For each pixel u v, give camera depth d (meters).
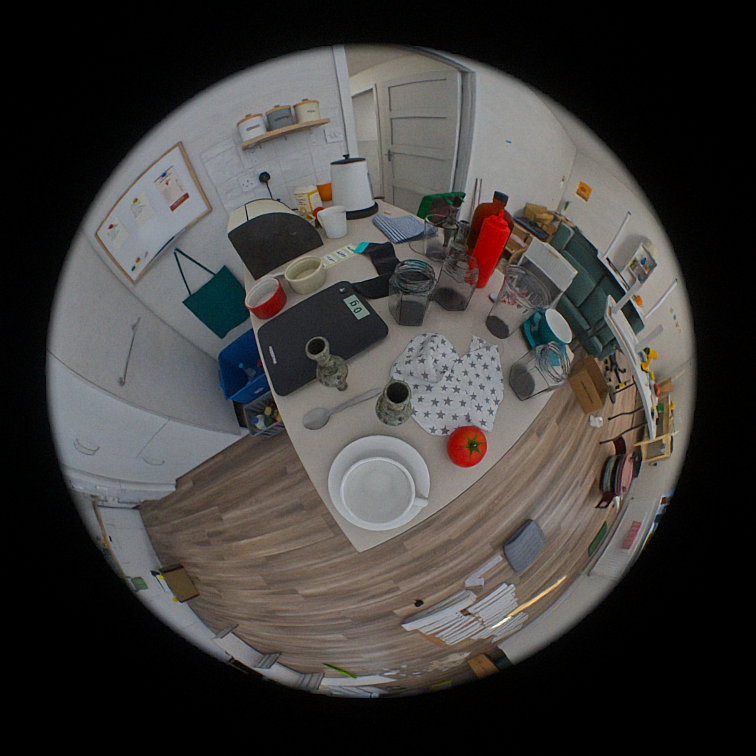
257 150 0.308
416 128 0.647
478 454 0.206
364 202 0.483
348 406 0.289
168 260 0.438
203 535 0.793
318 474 0.252
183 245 0.451
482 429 0.250
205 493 0.970
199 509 0.901
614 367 1.012
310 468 0.255
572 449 0.895
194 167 0.192
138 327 0.408
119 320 0.274
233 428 0.968
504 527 0.787
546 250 0.791
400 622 0.508
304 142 0.374
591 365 0.970
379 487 0.231
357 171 0.376
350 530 0.215
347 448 0.251
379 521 0.177
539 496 0.822
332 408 0.290
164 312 0.596
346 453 0.249
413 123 0.608
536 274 1.219
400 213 0.534
